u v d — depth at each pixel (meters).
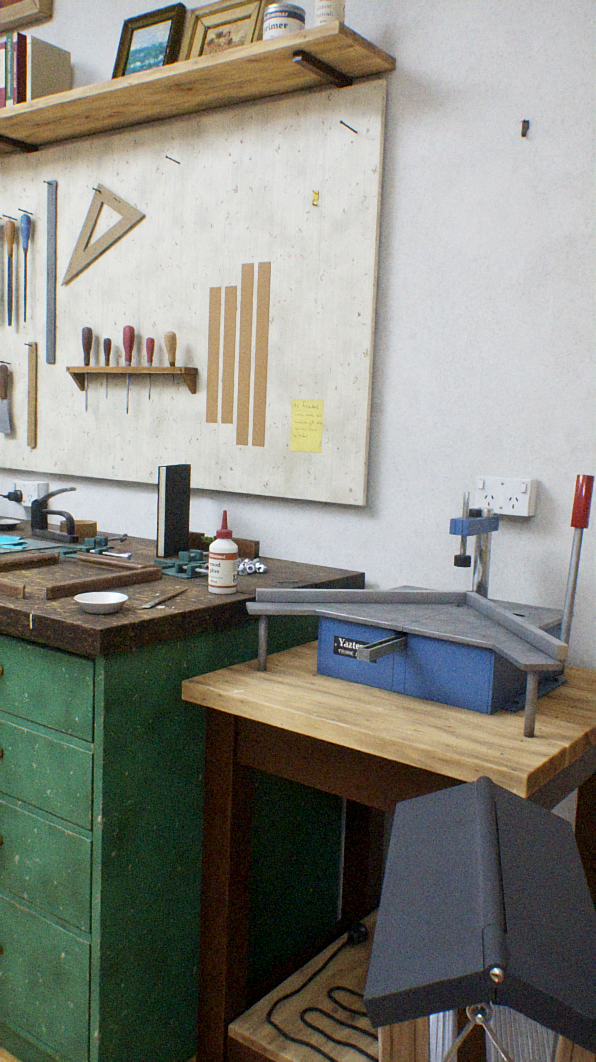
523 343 1.826
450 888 0.944
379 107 1.935
